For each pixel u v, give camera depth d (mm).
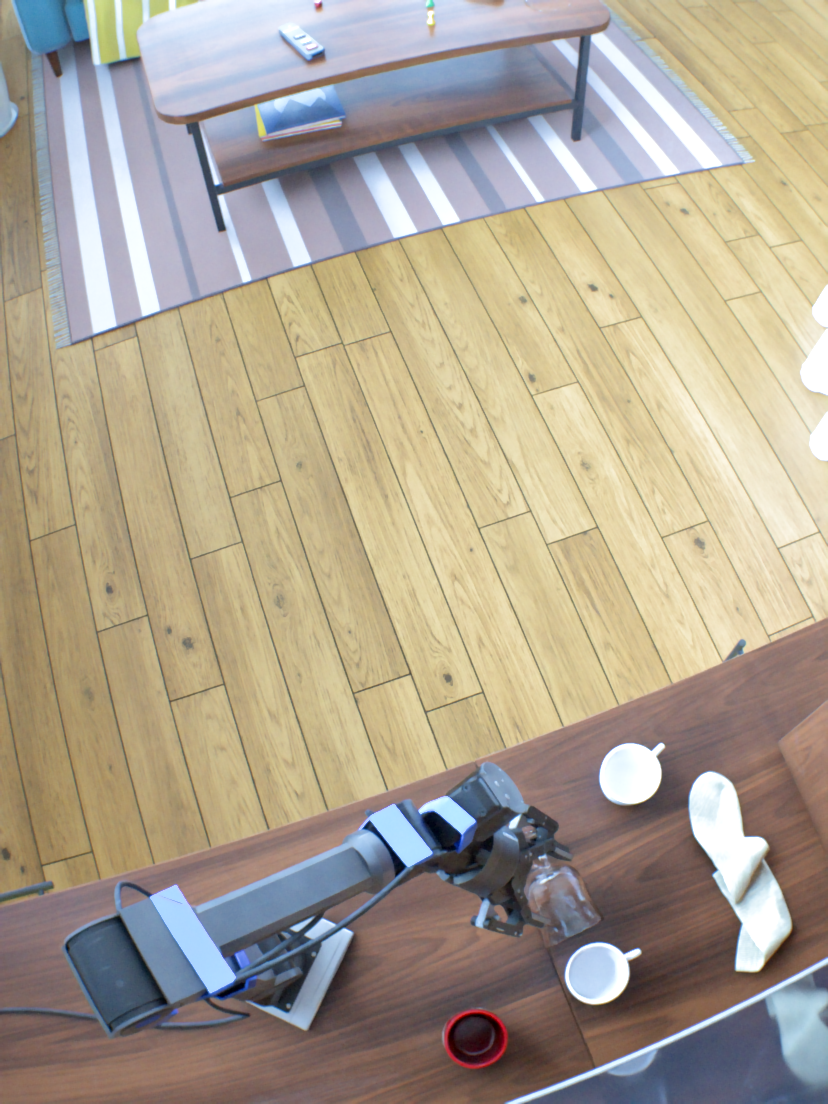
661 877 1022
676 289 2133
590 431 1957
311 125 2184
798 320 2087
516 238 2218
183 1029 957
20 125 2580
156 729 1700
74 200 2366
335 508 1896
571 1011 957
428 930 1008
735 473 1902
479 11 2027
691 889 1013
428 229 2233
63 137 2513
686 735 1098
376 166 2351
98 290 2196
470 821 782
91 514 1913
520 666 1734
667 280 2146
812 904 992
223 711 1713
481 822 791
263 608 1805
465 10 2031
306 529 1877
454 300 2131
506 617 1778
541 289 2139
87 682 1745
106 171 2414
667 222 2238
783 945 973
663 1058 496
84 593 1831
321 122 2188
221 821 1620
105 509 1917
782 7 2786
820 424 1885
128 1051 943
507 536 1854
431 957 993
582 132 2400
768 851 1027
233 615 1799
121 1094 918
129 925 614
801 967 958
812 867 1013
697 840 1039
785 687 1118
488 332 2085
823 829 1010
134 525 1897
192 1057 942
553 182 2303
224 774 1659
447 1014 962
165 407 2027
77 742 1691
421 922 1012
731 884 993
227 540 1873
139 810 1632
